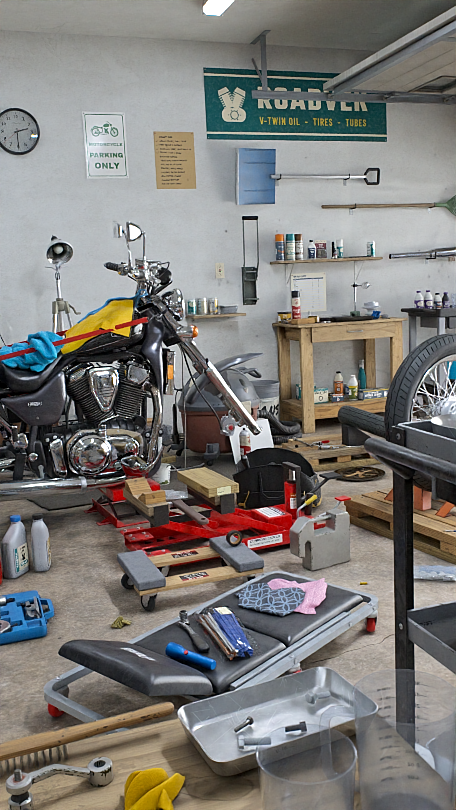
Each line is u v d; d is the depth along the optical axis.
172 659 2.009
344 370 6.241
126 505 4.012
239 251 5.829
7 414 3.587
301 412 5.676
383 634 2.423
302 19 5.173
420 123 6.175
